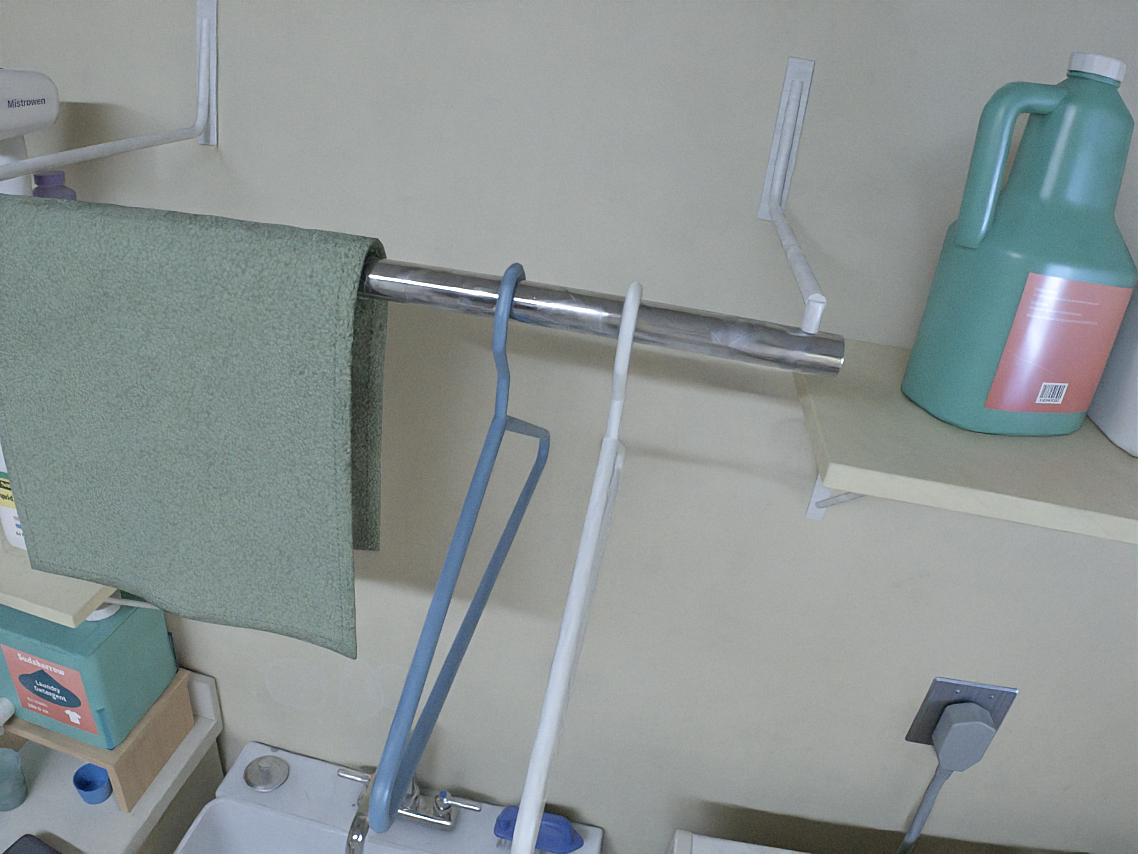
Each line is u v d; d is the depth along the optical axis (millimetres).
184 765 1042
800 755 988
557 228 749
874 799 1004
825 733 965
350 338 436
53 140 788
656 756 1027
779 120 670
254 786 1067
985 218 512
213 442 485
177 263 437
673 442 826
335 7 689
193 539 518
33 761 986
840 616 885
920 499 484
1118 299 527
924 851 1037
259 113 744
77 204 453
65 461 519
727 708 971
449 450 874
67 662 845
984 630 863
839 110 662
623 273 758
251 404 470
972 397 548
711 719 983
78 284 451
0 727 899
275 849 1070
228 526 513
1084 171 496
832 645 905
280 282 431
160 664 1002
